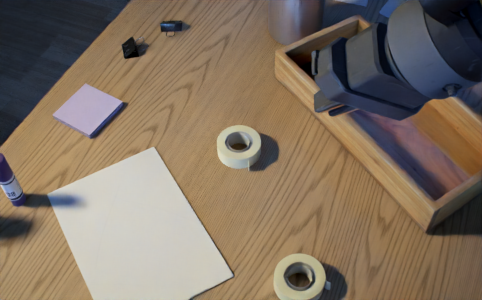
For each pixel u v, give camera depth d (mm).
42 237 671
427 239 655
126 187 711
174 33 883
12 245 665
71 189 711
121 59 857
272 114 781
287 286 605
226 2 935
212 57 853
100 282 631
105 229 674
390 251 648
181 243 660
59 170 732
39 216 689
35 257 654
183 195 701
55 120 786
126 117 785
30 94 1855
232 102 796
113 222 680
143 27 902
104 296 621
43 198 706
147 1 943
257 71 832
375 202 689
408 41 442
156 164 731
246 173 721
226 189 707
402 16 451
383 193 697
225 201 697
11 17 2116
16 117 1794
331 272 634
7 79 1904
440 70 433
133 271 639
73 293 626
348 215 679
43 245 664
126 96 809
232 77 826
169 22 889
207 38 880
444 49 419
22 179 725
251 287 626
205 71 835
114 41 883
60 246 663
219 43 872
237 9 922
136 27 902
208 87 815
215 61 848
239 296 620
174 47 870
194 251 653
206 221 680
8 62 1957
